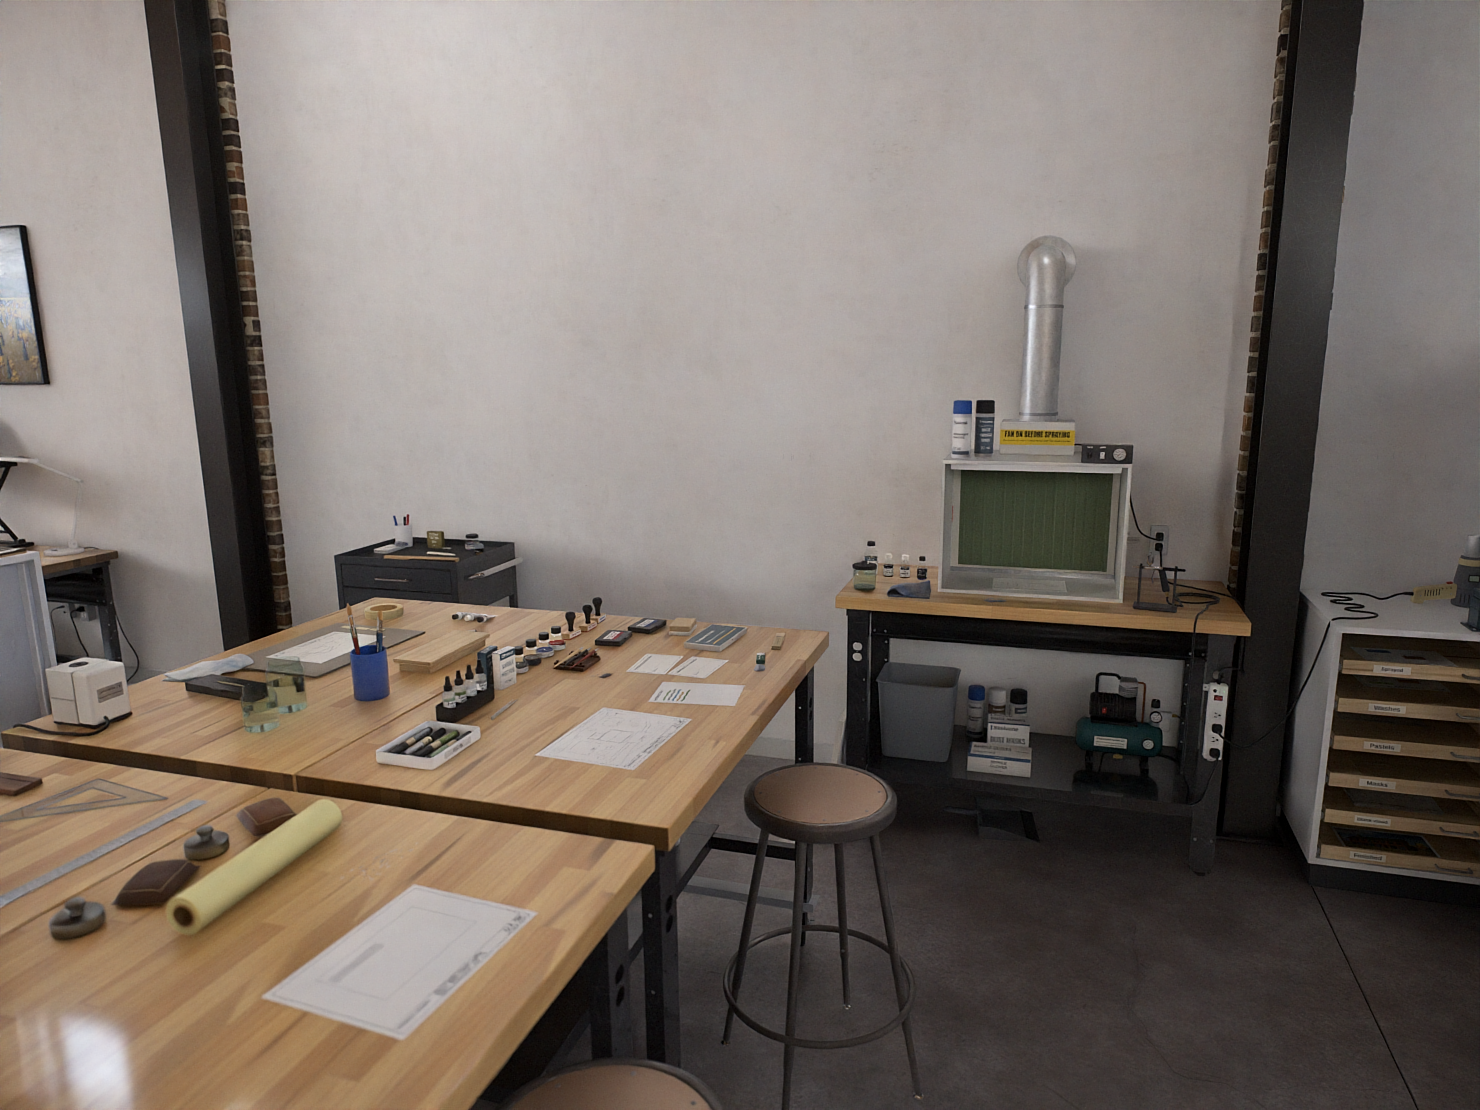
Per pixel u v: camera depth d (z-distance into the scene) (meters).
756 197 3.851
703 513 4.182
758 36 3.729
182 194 4.367
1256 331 3.383
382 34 4.190
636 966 2.837
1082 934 2.971
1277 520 3.302
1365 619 3.084
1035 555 3.682
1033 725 3.936
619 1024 1.555
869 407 3.881
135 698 2.269
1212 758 3.173
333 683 2.360
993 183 3.584
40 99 4.798
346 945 1.305
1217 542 3.597
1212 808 3.239
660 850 1.677
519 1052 1.990
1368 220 3.261
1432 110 3.151
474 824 1.640
